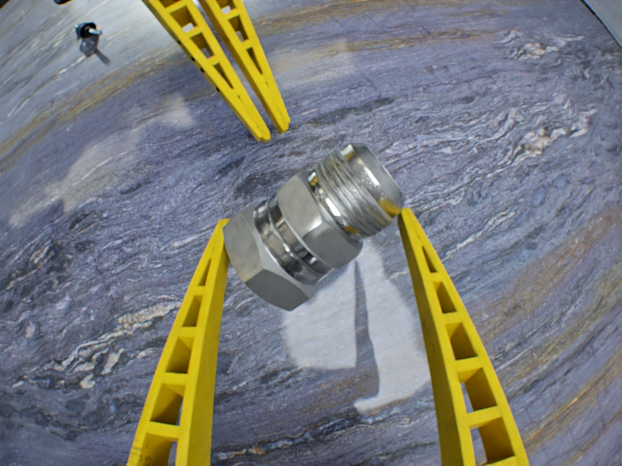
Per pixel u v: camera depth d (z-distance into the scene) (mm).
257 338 187
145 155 217
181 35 96
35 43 273
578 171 207
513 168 208
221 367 183
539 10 258
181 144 218
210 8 97
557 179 205
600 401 161
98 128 226
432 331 87
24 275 199
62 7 290
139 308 192
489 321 185
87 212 209
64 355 184
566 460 152
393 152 212
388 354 183
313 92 224
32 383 178
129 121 225
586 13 269
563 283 187
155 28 251
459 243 197
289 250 106
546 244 194
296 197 106
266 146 215
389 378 180
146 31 251
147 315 191
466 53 233
